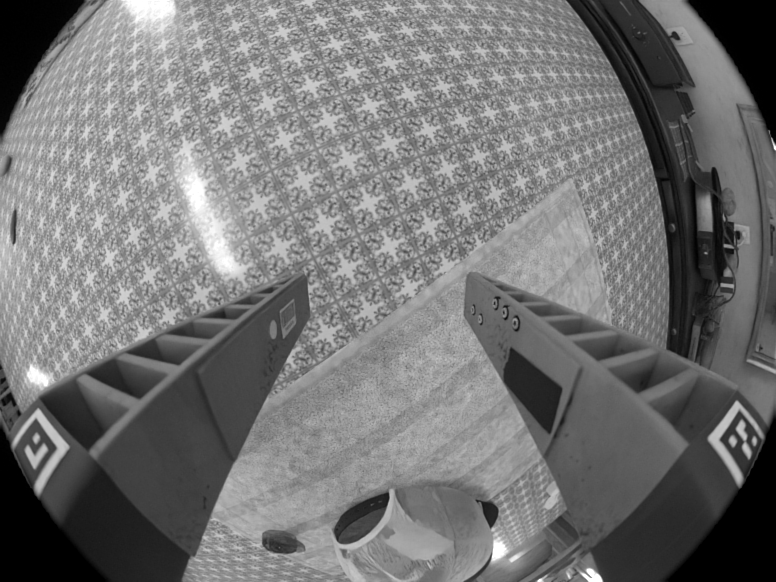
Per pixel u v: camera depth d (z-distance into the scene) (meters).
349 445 0.224
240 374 0.057
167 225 0.167
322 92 0.184
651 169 0.324
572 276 0.268
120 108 0.130
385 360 0.221
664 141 0.316
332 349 0.213
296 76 0.176
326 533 0.235
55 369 0.128
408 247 0.219
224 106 0.165
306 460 0.216
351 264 0.209
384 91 0.196
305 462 0.216
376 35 0.185
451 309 0.231
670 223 0.393
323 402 0.213
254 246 0.189
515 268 0.244
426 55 0.199
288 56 0.171
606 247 0.289
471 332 0.239
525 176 0.240
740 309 0.369
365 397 0.221
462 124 0.217
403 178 0.210
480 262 0.232
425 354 0.230
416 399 0.234
